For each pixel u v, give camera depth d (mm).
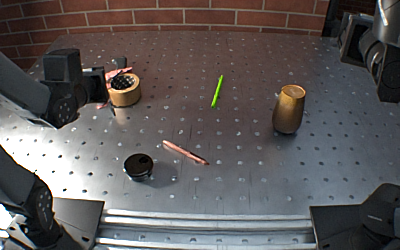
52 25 1232
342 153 698
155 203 596
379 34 293
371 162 674
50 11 1182
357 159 683
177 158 688
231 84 911
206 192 618
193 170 662
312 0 1120
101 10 1186
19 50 1323
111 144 719
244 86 904
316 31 1219
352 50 411
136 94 824
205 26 1234
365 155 692
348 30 387
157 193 614
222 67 986
